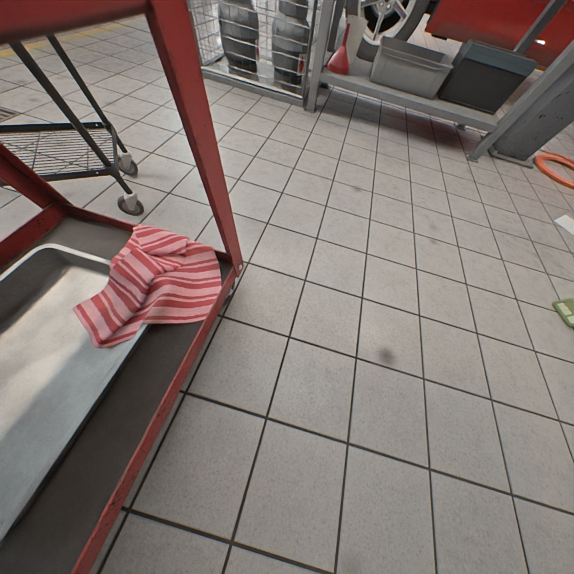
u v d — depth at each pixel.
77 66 0.968
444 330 0.547
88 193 0.600
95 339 0.283
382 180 0.865
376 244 0.671
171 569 0.289
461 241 0.742
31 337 0.282
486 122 0.950
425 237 0.724
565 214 0.870
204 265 0.372
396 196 0.822
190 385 0.403
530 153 1.121
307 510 0.339
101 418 0.252
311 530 0.328
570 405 0.495
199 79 0.142
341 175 0.840
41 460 0.226
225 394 0.403
